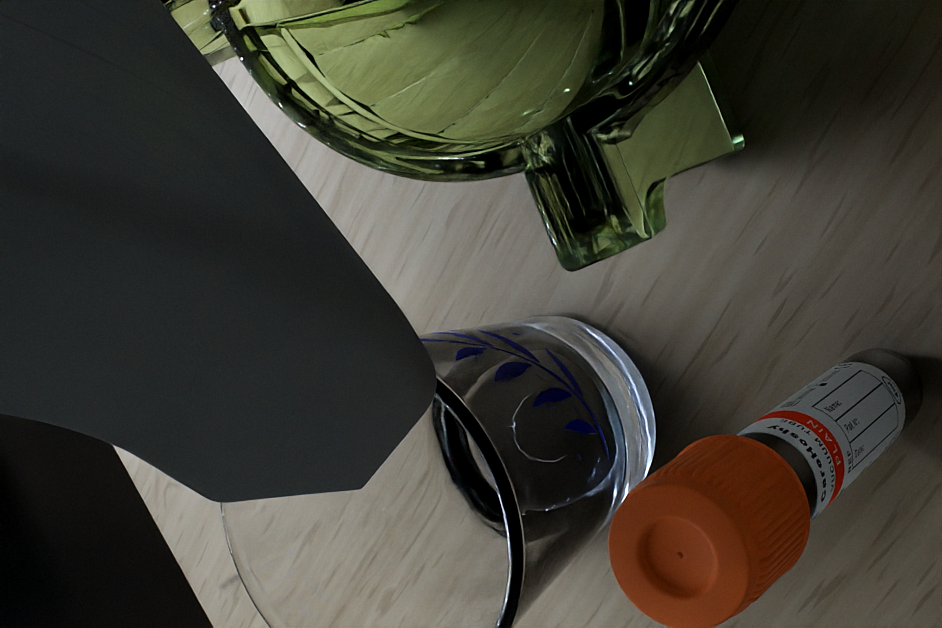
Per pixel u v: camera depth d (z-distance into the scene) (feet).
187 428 0.340
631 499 0.463
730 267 0.707
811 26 0.661
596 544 0.782
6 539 0.420
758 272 0.699
